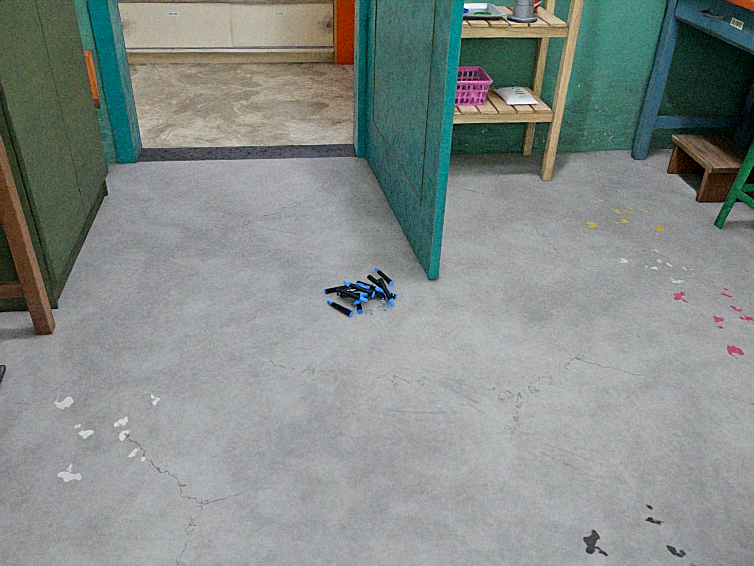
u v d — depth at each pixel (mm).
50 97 1958
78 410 1644
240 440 1578
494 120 2656
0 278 1905
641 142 2987
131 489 1453
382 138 2576
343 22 4020
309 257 2264
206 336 1897
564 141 3068
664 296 2130
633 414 1687
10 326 1910
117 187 2660
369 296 2059
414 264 2246
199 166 2847
